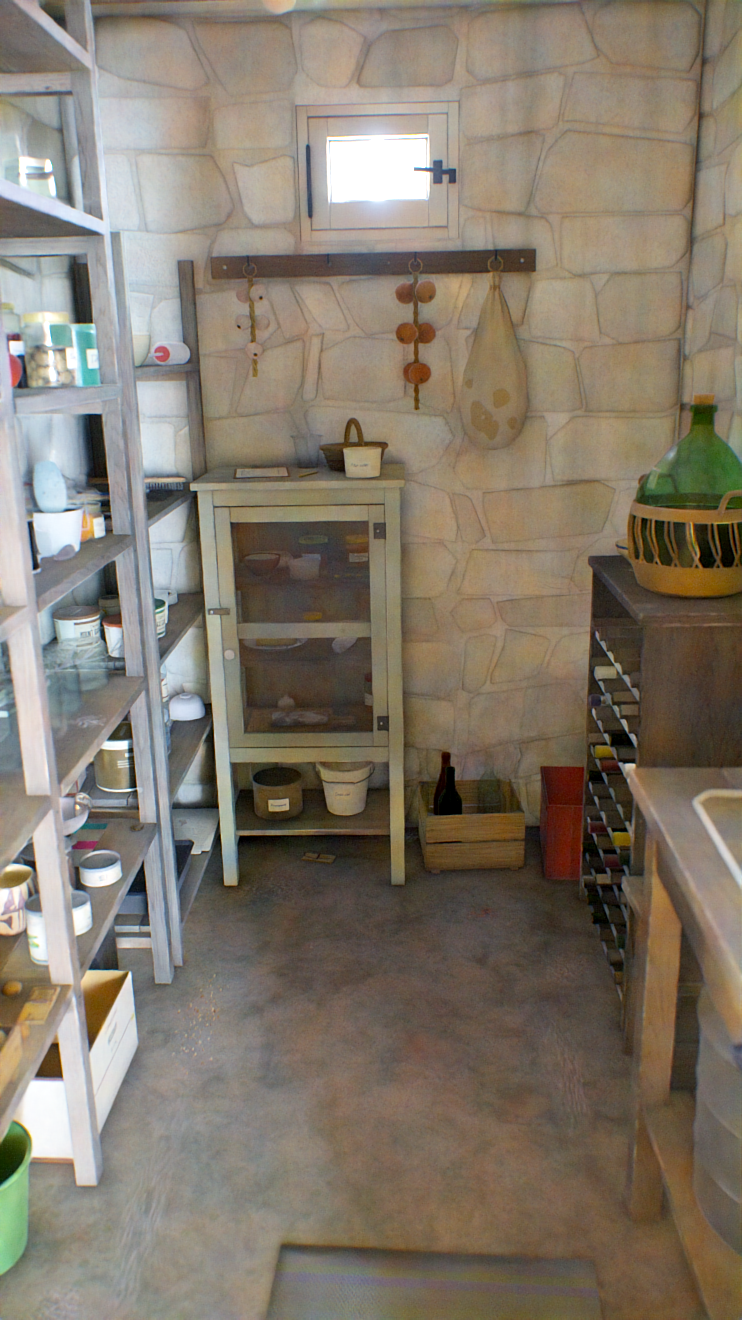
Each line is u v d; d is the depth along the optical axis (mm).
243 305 2982
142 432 3095
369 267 2916
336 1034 2408
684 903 1503
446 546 3175
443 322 2980
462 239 2919
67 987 1843
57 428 2804
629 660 2359
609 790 2573
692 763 2200
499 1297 1727
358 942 2778
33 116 2669
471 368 2891
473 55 2780
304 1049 2359
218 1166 2026
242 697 2931
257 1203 1936
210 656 2881
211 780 3418
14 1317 1717
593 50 2770
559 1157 2030
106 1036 2157
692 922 1462
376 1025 2437
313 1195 1951
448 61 2785
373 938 2796
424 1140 2081
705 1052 1523
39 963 1915
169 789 2565
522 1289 1741
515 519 3135
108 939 2477
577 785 3307
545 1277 1762
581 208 2882
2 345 1560
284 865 3201
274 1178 1993
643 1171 1848
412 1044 2368
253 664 2922
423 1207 1919
